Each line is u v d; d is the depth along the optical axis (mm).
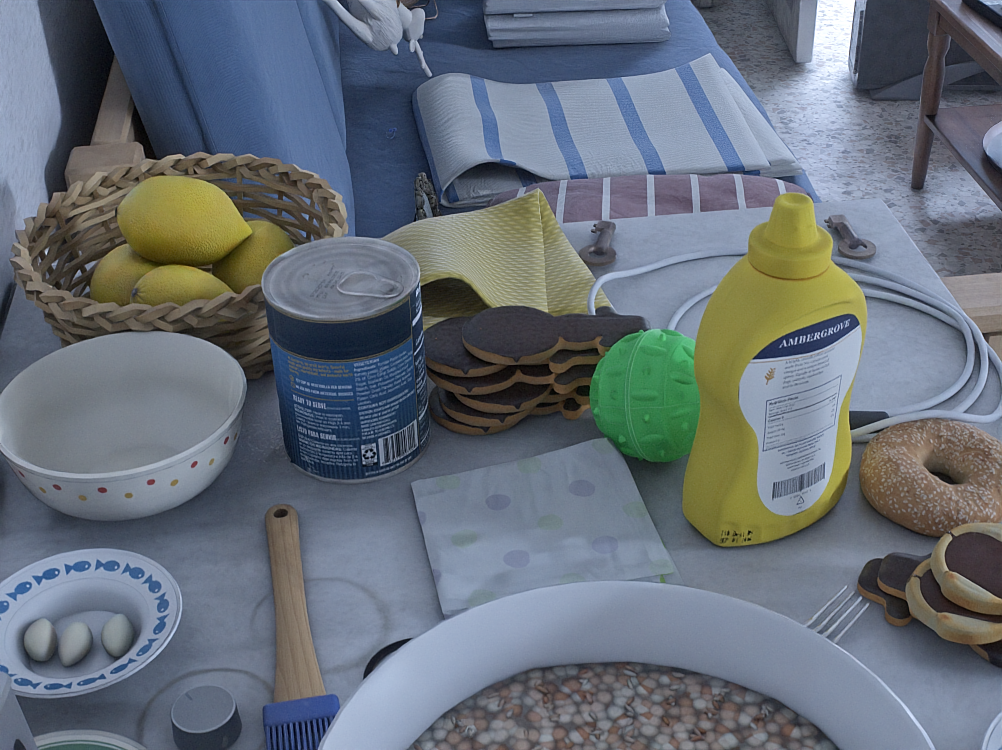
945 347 931
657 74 2237
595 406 825
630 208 1663
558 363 846
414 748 598
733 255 1035
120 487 751
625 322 864
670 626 625
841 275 715
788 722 600
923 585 713
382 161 2051
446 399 868
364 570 770
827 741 591
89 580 741
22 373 824
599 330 856
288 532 783
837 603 740
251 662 716
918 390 892
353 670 710
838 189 2837
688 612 621
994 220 2719
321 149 1646
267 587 761
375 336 780
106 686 672
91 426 854
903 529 786
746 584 753
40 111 1194
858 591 747
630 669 628
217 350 839
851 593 725
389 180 1996
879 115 3115
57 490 756
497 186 1924
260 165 1008
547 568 760
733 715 606
